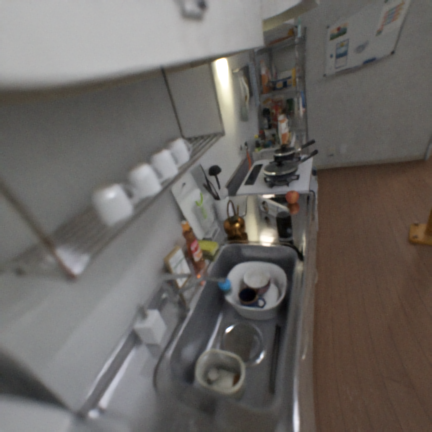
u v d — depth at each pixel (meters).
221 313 1.071
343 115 2.988
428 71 2.626
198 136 1.100
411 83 2.685
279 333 0.935
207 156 1.418
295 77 2.171
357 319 1.543
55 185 0.630
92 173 0.726
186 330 0.859
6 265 0.494
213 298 1.048
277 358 0.868
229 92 1.747
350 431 1.188
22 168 0.568
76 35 0.287
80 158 0.692
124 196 0.568
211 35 0.606
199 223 1.201
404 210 2.289
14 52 0.238
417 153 2.966
